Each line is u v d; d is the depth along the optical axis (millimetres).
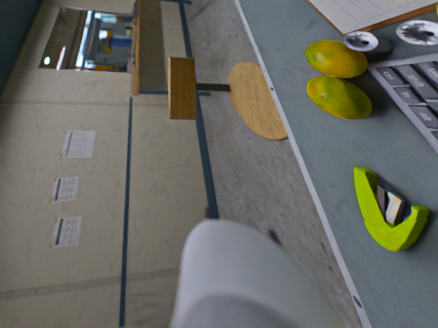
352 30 279
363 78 264
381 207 224
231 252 75
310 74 334
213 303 53
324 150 300
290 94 366
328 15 313
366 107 236
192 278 71
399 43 234
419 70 209
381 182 236
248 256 73
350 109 241
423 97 203
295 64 363
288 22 388
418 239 204
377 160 241
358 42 258
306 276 71
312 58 286
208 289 57
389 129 234
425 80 202
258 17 472
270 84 413
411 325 203
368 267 238
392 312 216
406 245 207
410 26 210
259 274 66
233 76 825
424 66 204
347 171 269
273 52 416
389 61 233
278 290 62
